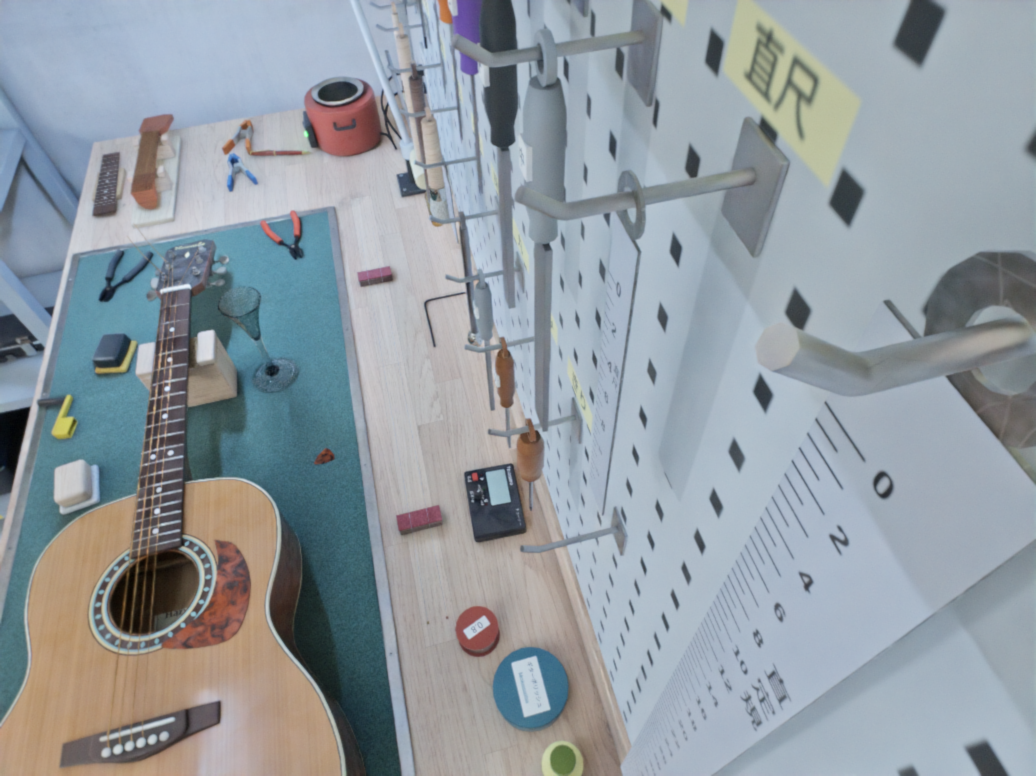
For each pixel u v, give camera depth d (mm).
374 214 1329
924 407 93
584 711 767
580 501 609
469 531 908
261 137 1509
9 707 785
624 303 216
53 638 727
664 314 296
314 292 1192
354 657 807
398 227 1302
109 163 1438
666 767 311
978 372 84
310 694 685
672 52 232
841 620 128
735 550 277
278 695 685
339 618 836
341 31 1548
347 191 1377
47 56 1435
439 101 1038
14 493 966
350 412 1029
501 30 304
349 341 1116
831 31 153
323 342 1119
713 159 221
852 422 110
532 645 814
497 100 331
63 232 1752
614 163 316
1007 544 84
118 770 648
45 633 731
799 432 206
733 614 183
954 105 125
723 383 252
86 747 657
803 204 178
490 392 774
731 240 221
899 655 181
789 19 167
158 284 1072
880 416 103
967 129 124
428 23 941
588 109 336
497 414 1024
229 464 979
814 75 162
